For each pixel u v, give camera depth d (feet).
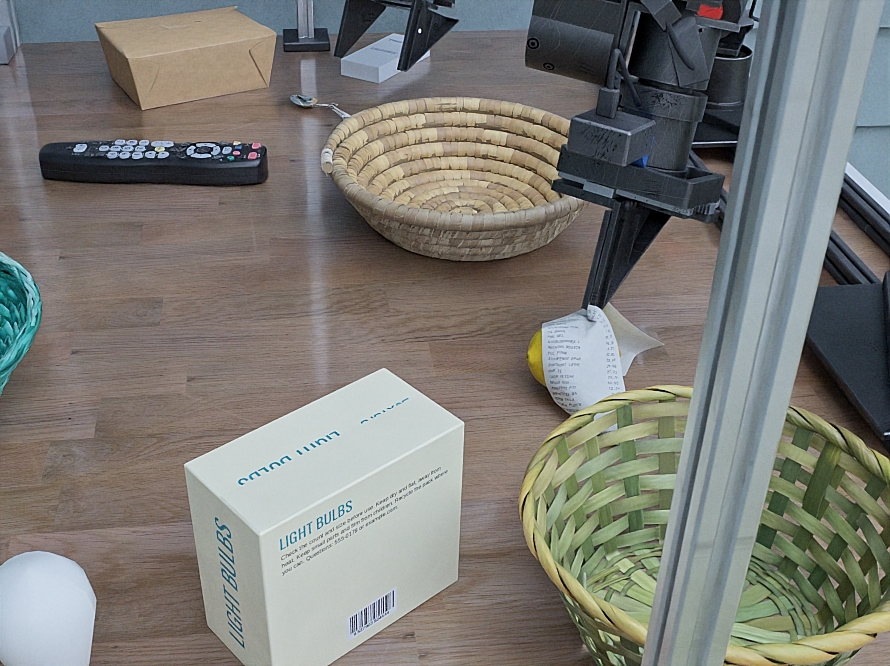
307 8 4.527
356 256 3.097
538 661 1.900
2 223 3.214
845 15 0.769
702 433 1.010
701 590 1.069
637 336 2.616
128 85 4.006
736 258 0.908
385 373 1.963
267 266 3.037
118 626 1.940
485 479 2.304
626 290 2.977
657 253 3.158
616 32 2.342
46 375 2.576
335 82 4.261
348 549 1.775
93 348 2.676
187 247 3.117
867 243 3.247
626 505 2.111
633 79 2.480
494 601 2.016
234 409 2.485
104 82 4.209
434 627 1.960
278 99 4.096
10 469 2.289
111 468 2.301
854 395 2.446
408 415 1.859
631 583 2.053
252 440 1.793
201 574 1.867
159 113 3.955
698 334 2.800
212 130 3.834
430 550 1.945
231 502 1.665
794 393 2.592
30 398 2.499
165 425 2.429
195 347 2.692
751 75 0.838
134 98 4.007
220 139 3.769
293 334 2.752
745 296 0.882
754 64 0.831
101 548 2.102
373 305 2.878
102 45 4.163
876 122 5.607
